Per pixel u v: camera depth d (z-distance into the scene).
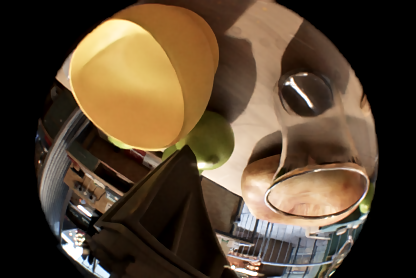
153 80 0.128
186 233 0.080
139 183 0.088
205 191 2.055
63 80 0.157
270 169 0.149
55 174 0.952
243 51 0.089
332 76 0.068
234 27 0.073
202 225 0.092
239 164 0.212
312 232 0.326
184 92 0.062
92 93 0.111
